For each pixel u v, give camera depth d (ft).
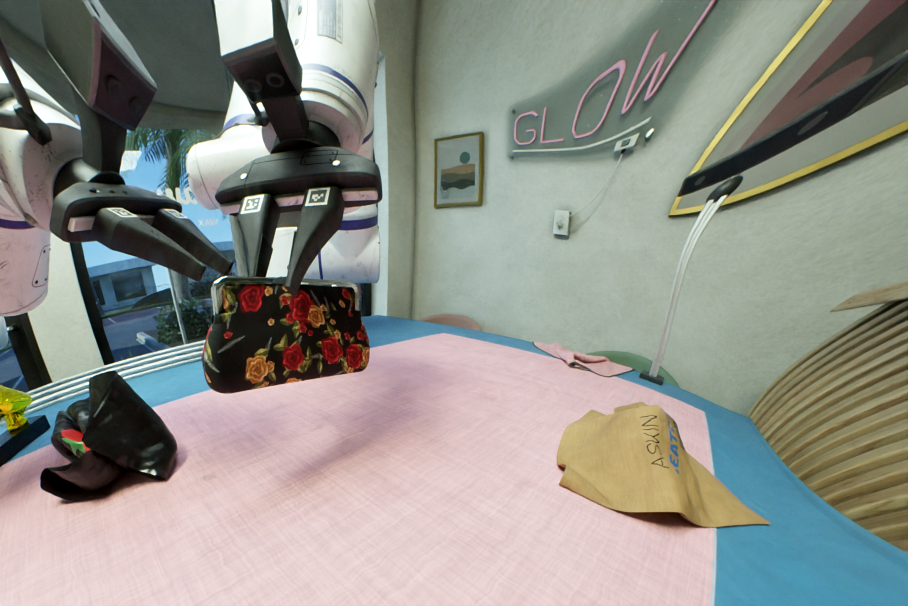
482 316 5.355
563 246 3.798
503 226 4.320
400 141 4.352
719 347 2.704
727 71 2.154
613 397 1.675
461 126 3.777
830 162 2.008
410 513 0.914
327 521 0.899
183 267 0.705
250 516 0.925
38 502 1.004
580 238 3.549
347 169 0.655
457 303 5.617
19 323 2.754
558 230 3.650
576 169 3.016
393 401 1.606
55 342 2.997
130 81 0.487
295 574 0.751
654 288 3.082
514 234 4.259
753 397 2.597
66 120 0.526
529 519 0.871
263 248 0.757
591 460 1.030
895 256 2.014
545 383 1.837
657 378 1.986
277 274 2.730
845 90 1.096
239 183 0.723
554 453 1.161
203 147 0.982
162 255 0.674
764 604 0.546
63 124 0.516
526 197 3.800
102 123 0.516
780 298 2.252
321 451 1.217
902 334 1.411
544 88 2.786
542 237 3.962
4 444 1.270
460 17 3.067
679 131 2.309
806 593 0.565
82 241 0.601
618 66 2.374
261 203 0.730
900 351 1.347
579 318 4.125
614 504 0.888
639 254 3.020
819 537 0.709
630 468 0.899
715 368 2.834
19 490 1.076
